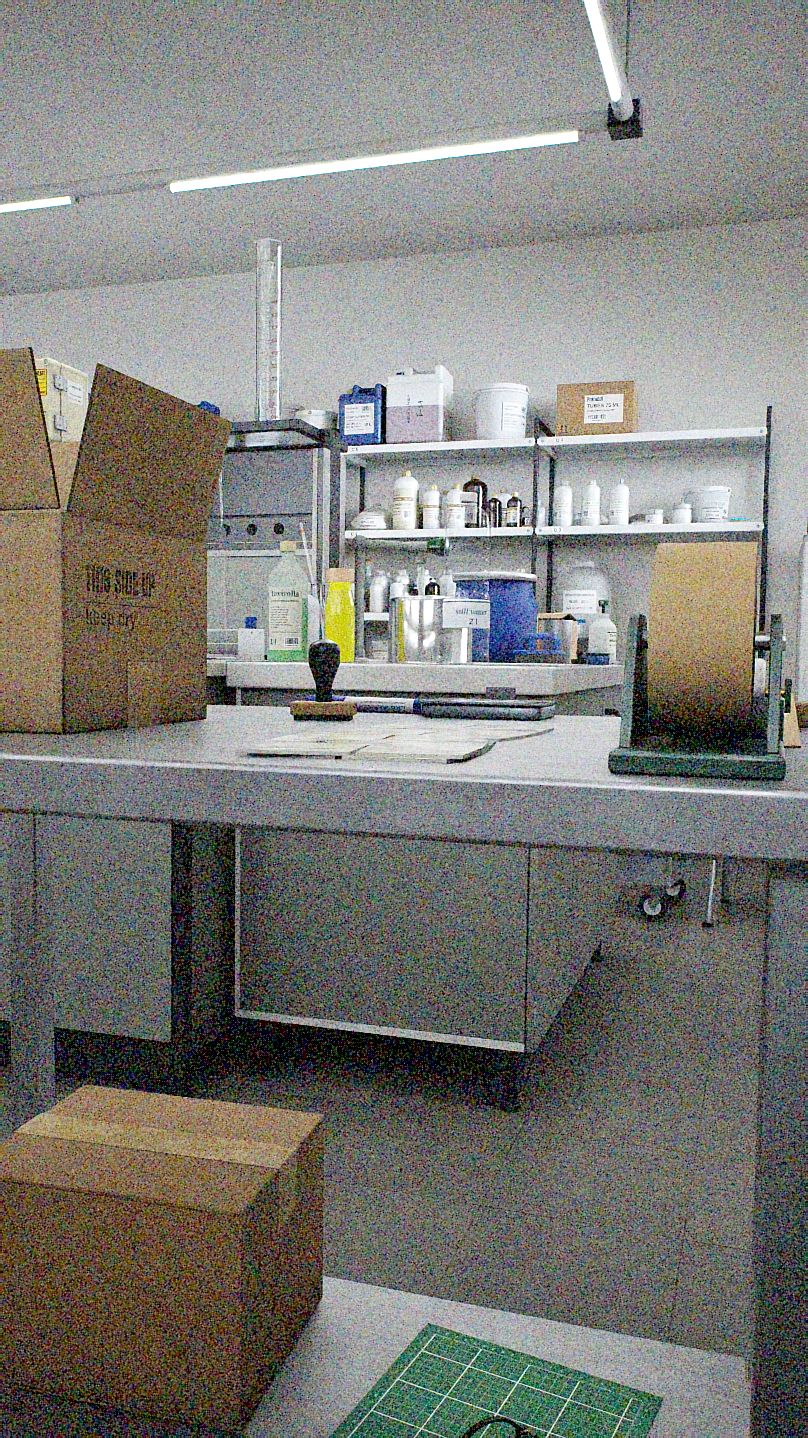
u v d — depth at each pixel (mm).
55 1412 1011
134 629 859
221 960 2482
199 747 691
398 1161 2061
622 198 5192
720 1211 1891
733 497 5554
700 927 3896
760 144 4629
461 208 5335
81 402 2813
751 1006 3015
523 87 4194
